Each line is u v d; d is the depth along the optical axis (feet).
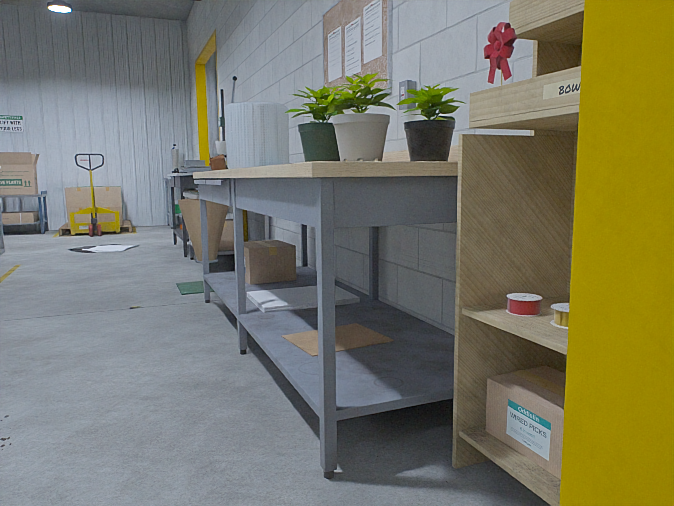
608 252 1.920
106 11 29.006
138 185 31.105
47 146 29.120
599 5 1.890
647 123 1.747
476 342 4.960
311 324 7.673
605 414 1.977
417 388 5.321
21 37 28.051
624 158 1.835
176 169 29.875
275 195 5.946
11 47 27.941
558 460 4.180
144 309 11.370
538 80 3.839
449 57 6.977
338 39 10.197
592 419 2.035
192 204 12.759
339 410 4.848
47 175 29.239
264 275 10.678
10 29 27.826
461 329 4.877
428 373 5.720
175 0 27.344
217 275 11.616
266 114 7.959
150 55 30.475
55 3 22.575
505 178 4.852
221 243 15.522
